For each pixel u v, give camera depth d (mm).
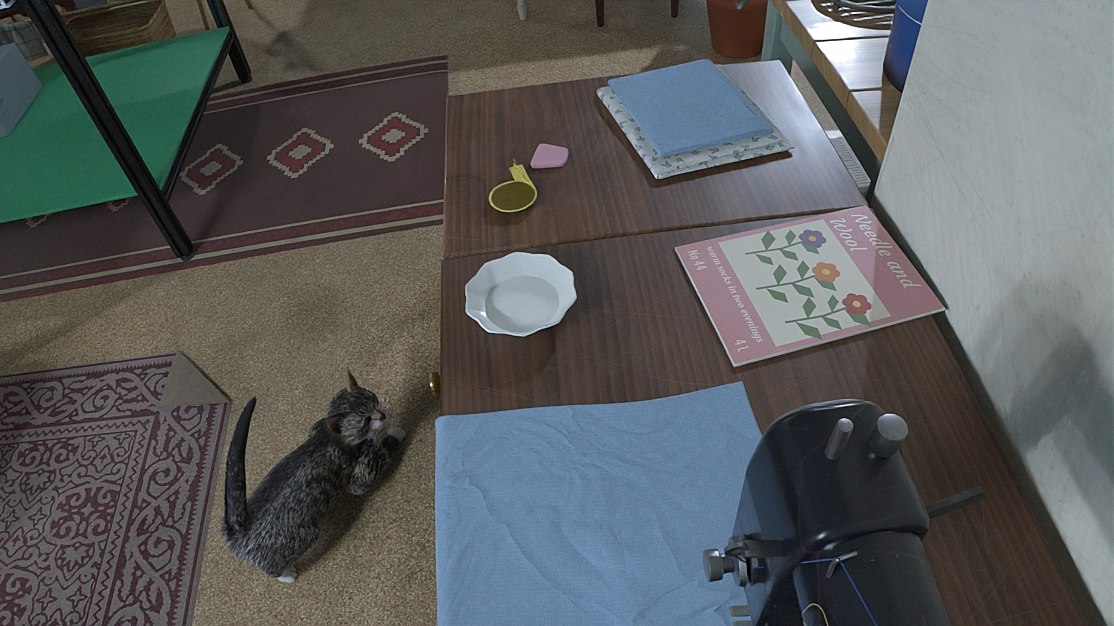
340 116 2279
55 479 1460
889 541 260
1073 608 444
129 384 1621
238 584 1291
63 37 1372
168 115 1974
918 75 618
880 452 276
